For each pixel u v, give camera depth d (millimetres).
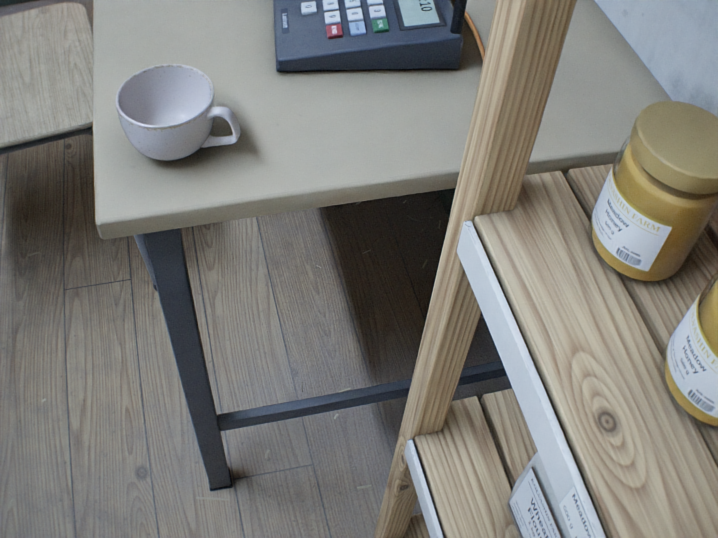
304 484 1290
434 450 811
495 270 520
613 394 455
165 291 820
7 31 1312
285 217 1669
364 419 1376
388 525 1056
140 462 1293
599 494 414
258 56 836
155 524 1224
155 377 1402
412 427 814
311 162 735
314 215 1677
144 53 830
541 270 514
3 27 1320
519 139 490
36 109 1180
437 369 710
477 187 522
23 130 1147
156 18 874
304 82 811
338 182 720
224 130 756
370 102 796
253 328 1485
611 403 451
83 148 1770
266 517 1247
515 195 535
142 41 844
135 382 1392
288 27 833
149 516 1232
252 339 1469
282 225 1654
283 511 1256
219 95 790
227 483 1261
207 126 698
